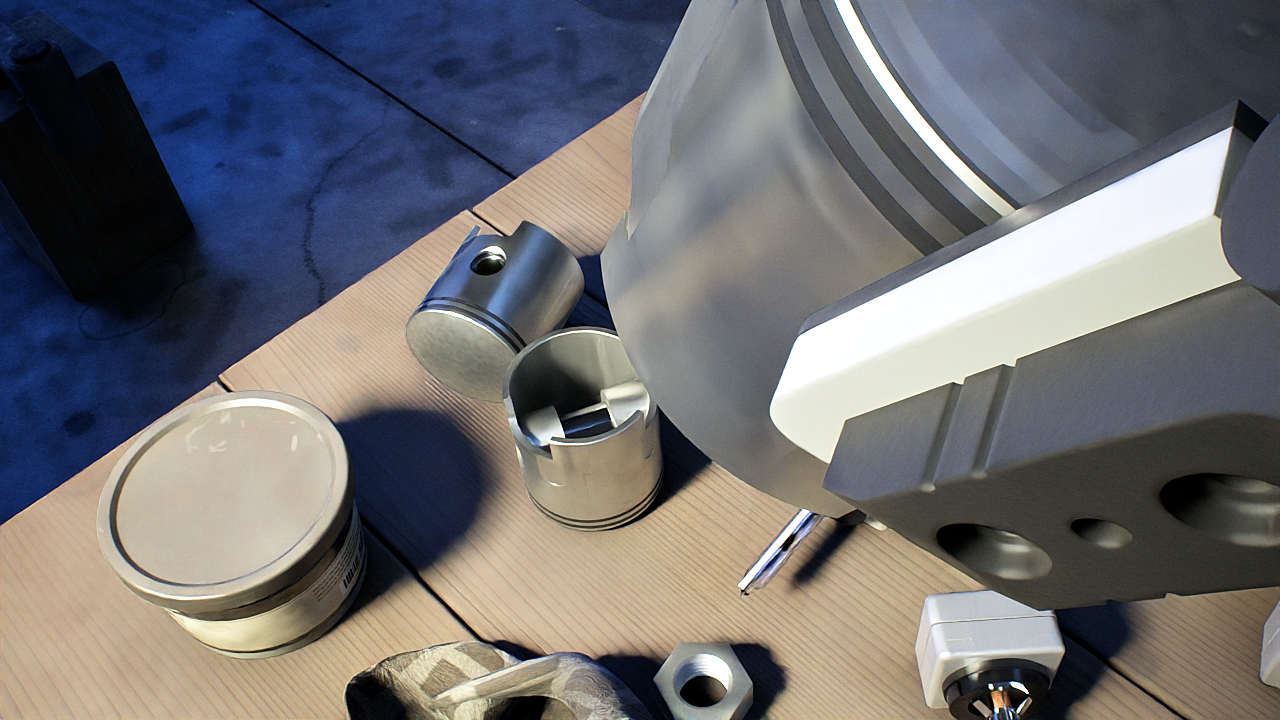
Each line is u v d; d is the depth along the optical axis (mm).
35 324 1749
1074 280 59
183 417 475
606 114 1927
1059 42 71
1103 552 66
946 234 74
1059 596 73
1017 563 73
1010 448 62
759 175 87
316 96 2029
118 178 1704
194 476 458
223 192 1895
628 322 122
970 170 69
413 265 605
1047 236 62
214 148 1967
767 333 98
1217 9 72
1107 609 454
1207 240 53
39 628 492
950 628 410
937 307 68
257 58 2114
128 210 1742
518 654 465
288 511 444
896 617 460
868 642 455
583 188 629
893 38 71
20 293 1793
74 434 1610
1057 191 64
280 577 427
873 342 73
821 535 485
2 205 1709
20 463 1588
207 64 2117
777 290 93
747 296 97
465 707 420
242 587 423
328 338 579
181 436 471
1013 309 63
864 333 74
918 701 438
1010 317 63
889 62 70
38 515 529
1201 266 55
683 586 477
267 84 2063
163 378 1659
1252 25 72
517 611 477
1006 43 71
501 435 532
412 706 448
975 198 70
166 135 2000
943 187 71
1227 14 72
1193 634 445
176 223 1813
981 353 67
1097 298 59
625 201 620
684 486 506
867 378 74
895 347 70
